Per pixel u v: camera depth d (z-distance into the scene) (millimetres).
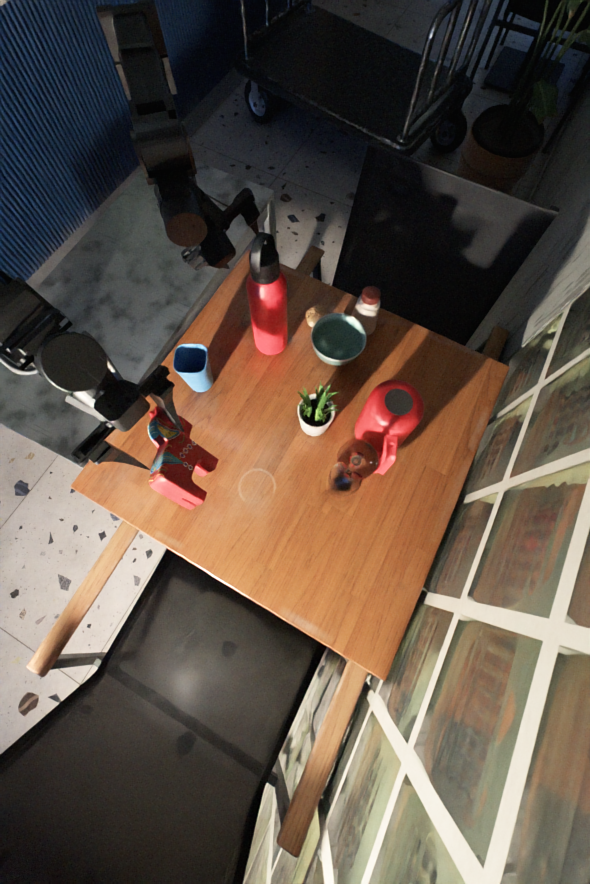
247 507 711
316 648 895
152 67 520
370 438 683
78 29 1426
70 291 907
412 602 658
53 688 1244
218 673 893
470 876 306
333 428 765
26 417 797
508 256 934
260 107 2118
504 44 2446
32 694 1239
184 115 2030
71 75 1465
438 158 2100
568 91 2294
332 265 1841
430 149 2124
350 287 1207
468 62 1787
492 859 295
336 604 656
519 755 316
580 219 904
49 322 401
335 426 766
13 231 1532
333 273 1824
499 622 428
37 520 1423
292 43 1952
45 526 1416
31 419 796
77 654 849
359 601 658
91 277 922
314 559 681
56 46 1383
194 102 2054
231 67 2178
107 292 907
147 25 548
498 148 1330
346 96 1819
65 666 786
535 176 2057
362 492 722
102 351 400
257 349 824
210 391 790
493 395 793
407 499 718
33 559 1377
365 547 688
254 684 883
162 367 534
